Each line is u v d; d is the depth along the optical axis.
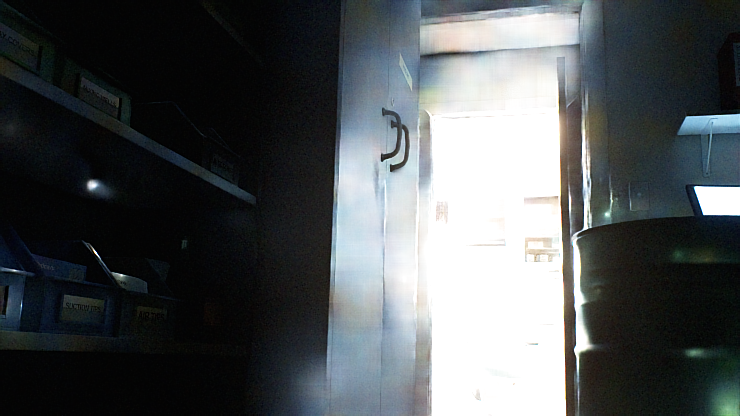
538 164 7.009
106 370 1.307
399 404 1.797
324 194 1.313
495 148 6.624
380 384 1.613
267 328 1.287
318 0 1.398
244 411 1.230
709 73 2.913
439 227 6.843
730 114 2.639
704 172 2.833
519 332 6.040
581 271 1.922
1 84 0.737
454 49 4.554
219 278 1.290
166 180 1.124
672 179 2.864
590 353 1.838
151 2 1.112
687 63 2.942
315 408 1.237
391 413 1.711
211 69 1.365
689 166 2.859
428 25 3.302
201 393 1.254
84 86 0.884
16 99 0.780
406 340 1.898
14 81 0.728
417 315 4.310
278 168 1.346
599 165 2.927
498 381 5.033
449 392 6.167
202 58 1.316
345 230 1.376
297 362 1.261
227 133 1.346
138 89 1.413
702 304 1.658
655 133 2.916
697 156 2.859
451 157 6.956
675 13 2.995
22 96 0.770
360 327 1.463
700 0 2.981
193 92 1.382
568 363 3.308
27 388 1.131
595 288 1.847
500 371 4.927
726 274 1.660
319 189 1.317
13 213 1.111
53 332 0.810
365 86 1.548
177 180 1.122
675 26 2.985
